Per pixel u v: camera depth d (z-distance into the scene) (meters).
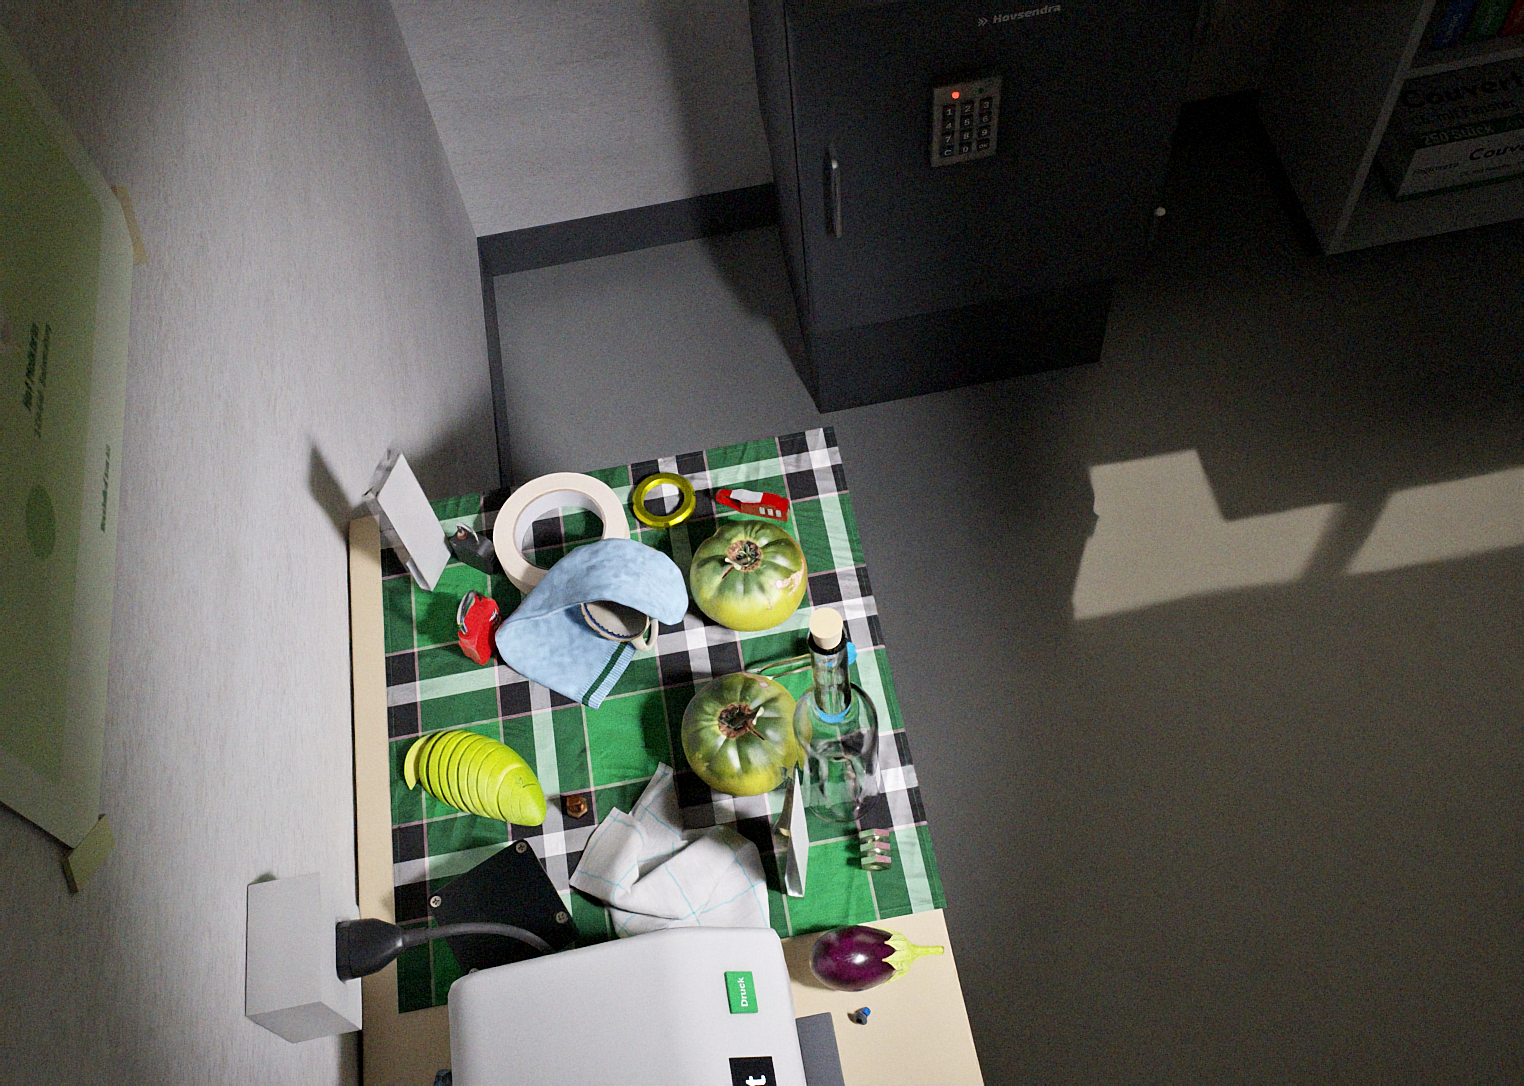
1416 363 2.357
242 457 1.083
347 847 1.160
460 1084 0.934
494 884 1.097
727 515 1.292
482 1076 0.927
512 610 1.264
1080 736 2.094
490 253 2.566
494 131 2.341
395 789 1.191
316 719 1.141
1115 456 2.320
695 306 2.543
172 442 0.952
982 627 2.192
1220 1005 1.899
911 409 2.398
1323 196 2.371
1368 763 2.040
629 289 2.575
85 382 0.831
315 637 1.177
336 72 1.662
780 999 0.961
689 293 2.559
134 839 0.792
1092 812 2.038
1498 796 2.003
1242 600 2.178
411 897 1.145
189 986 0.828
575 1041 0.927
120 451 0.860
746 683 1.142
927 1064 1.052
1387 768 2.035
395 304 1.738
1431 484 2.247
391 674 1.243
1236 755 2.061
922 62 1.713
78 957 0.711
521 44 2.208
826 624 0.906
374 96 1.858
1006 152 1.861
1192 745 2.074
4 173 0.783
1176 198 2.568
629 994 0.935
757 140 2.448
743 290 2.552
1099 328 2.332
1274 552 2.213
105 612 0.800
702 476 1.315
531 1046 0.930
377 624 1.269
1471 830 1.984
